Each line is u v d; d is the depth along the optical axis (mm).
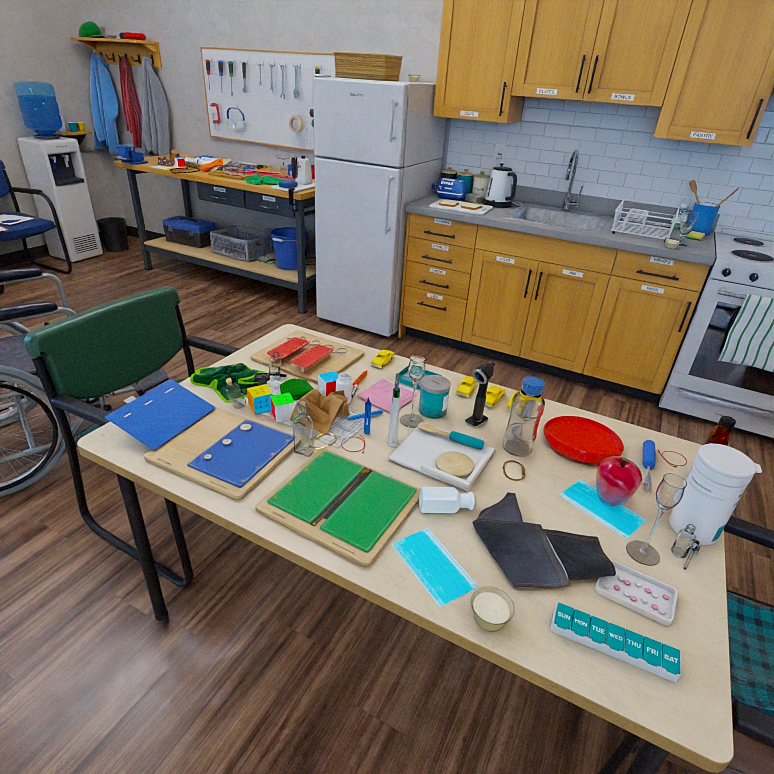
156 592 1667
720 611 1011
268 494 1199
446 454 1339
